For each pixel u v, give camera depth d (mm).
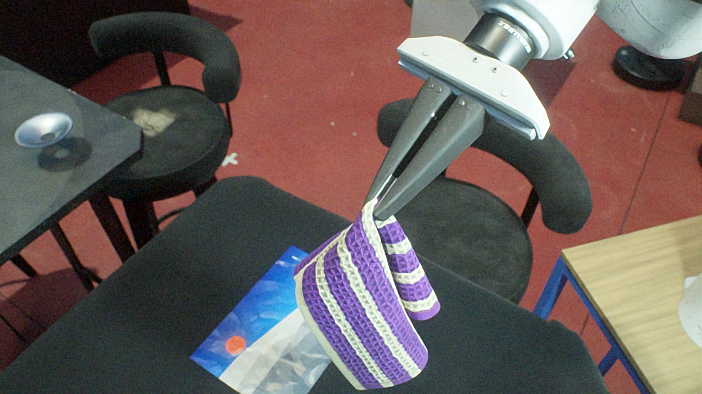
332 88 2911
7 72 1222
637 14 395
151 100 1528
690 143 2633
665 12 366
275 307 799
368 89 2907
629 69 2948
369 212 413
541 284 2053
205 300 807
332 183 2416
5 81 1197
